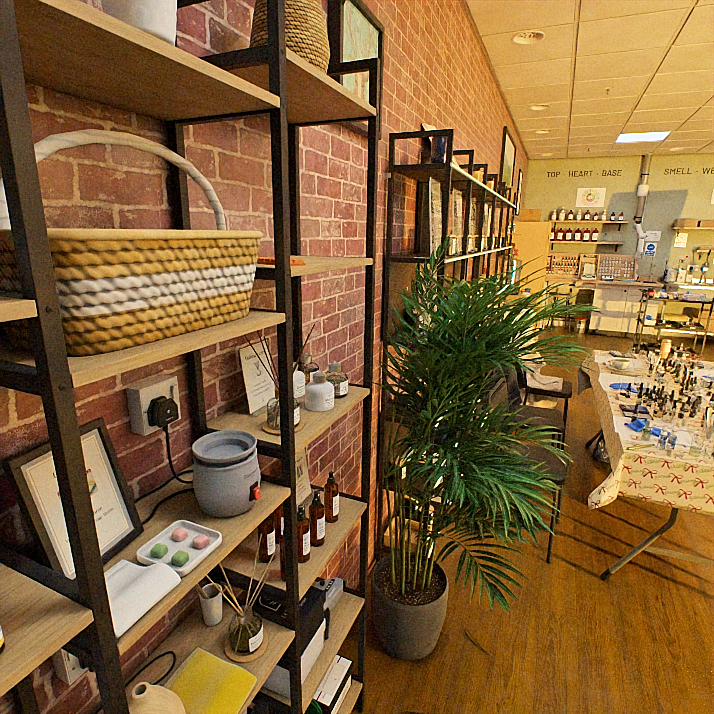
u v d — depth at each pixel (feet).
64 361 1.387
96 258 1.514
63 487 1.468
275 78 2.218
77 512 1.488
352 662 4.731
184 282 1.900
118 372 1.572
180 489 2.783
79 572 1.561
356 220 5.109
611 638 5.920
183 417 2.979
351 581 6.443
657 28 8.995
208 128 2.866
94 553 1.567
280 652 2.966
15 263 1.498
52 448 1.439
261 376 3.428
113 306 1.621
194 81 1.853
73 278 1.487
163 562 2.151
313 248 4.290
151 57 1.595
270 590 3.168
